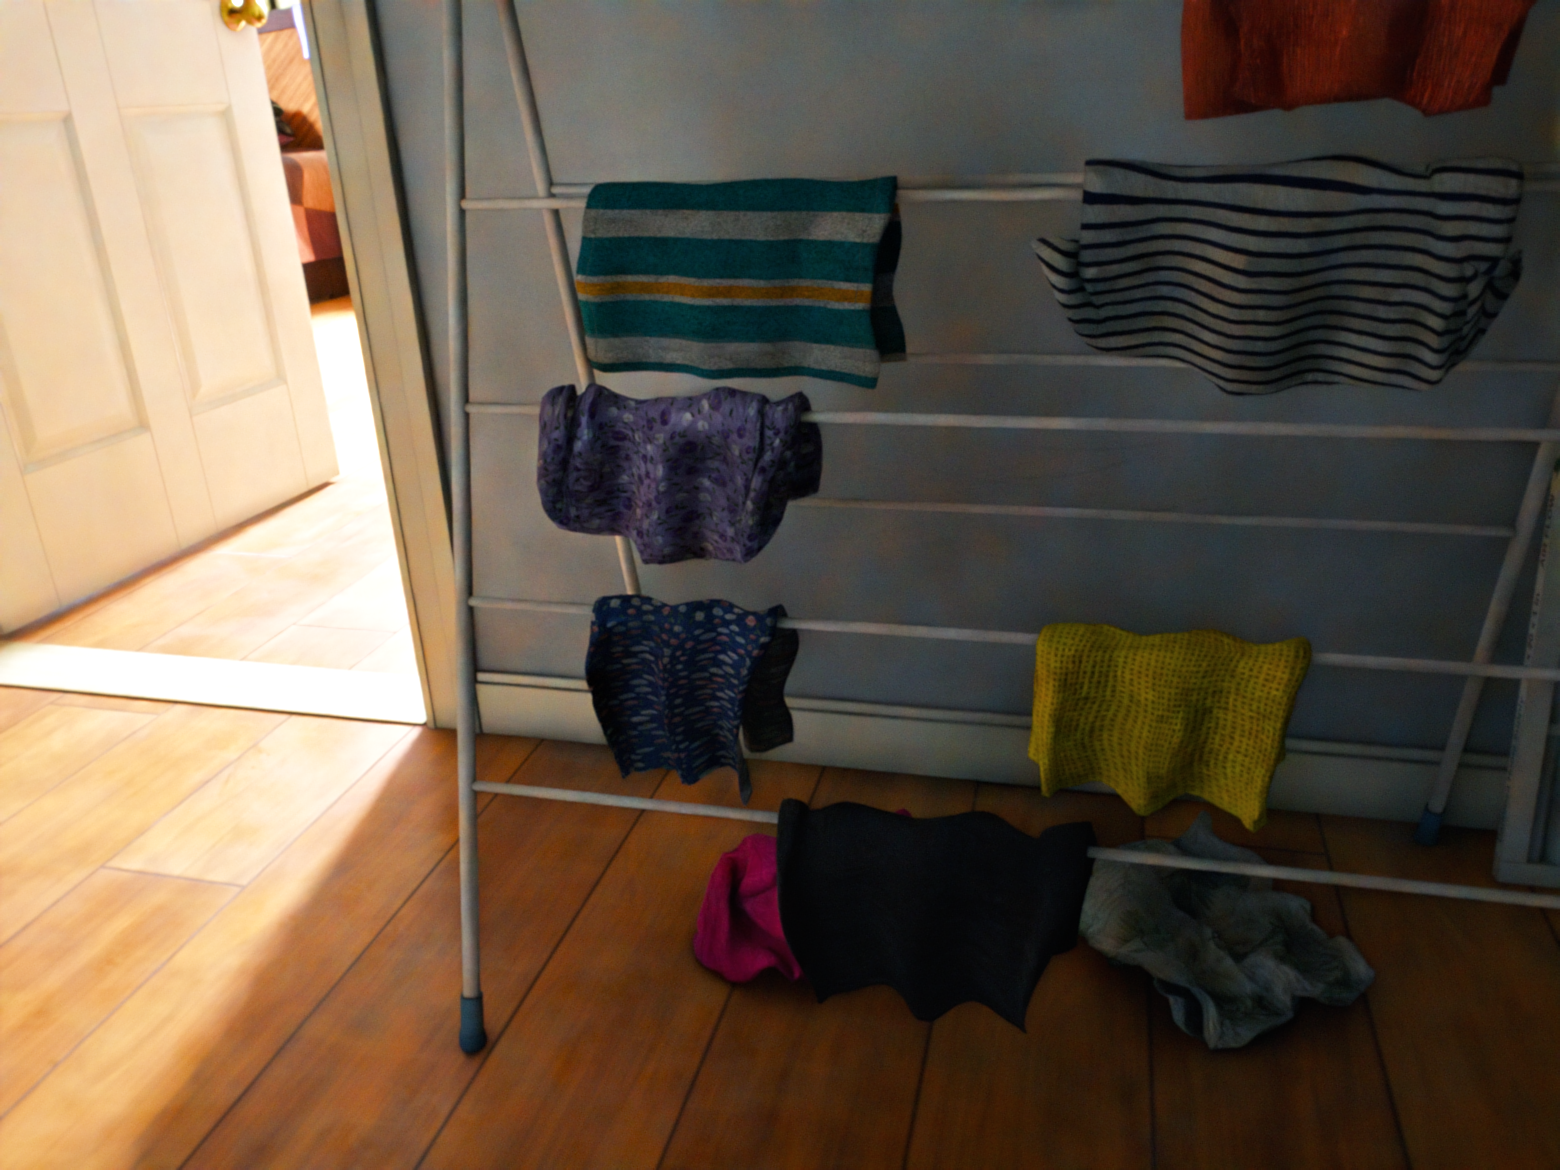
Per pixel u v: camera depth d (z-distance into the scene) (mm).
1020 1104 1021
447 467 1515
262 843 1424
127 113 2136
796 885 965
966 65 1194
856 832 969
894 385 1336
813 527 1425
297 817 1472
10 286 1950
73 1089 1080
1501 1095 1010
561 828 1428
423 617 1598
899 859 957
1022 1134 993
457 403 1014
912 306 1298
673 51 1257
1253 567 1317
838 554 1431
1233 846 1249
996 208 1239
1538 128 1099
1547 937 1186
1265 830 1368
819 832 973
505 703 1618
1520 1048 1056
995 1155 975
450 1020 1141
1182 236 852
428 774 1553
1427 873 1285
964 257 1265
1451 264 798
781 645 1009
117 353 2162
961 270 1271
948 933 966
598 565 1517
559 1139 1007
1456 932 1198
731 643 981
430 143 1359
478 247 1393
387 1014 1152
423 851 1396
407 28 1315
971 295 1279
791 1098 1037
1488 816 1346
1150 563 1343
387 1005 1163
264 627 2004
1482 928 1202
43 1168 1001
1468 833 1347
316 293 5070
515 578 1554
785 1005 1141
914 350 1316
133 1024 1153
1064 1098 1025
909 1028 1108
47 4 1966
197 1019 1156
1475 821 1352
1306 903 1164
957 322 1293
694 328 955
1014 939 938
